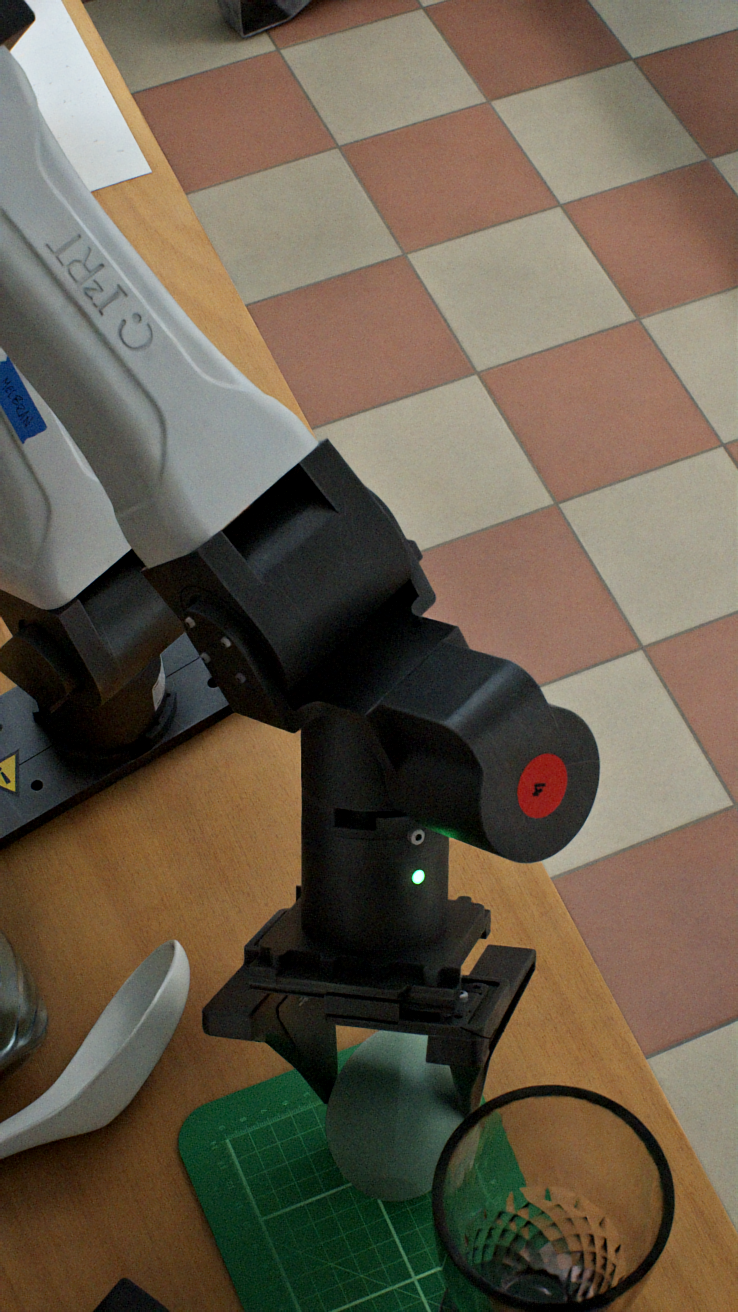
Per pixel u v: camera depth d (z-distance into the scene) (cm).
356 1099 85.7
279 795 100.2
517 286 237.7
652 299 236.0
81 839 99.2
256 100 256.3
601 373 230.3
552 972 94.6
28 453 83.9
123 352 71.0
